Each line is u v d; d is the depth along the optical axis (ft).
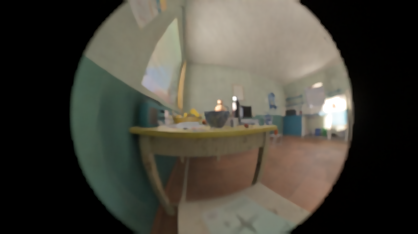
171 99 4.261
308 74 4.541
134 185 0.541
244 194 0.705
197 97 6.967
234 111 2.420
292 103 8.022
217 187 2.222
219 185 2.340
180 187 2.045
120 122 0.648
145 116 0.989
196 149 1.117
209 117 1.351
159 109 1.425
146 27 0.576
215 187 2.226
